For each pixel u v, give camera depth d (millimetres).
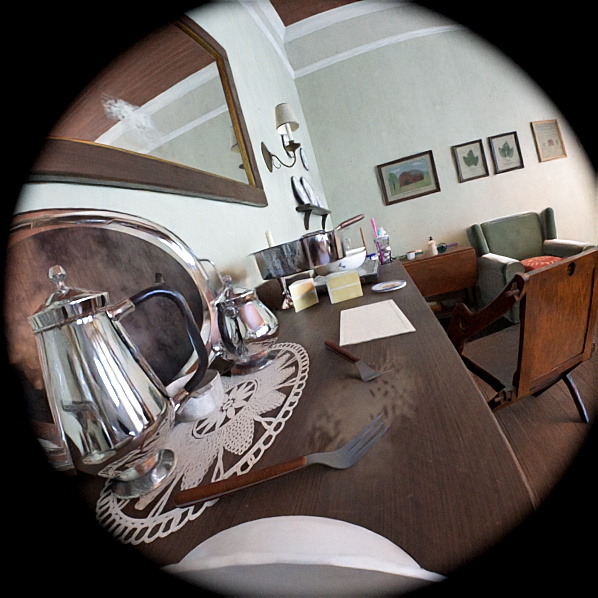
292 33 2519
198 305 611
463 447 204
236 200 934
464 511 153
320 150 2795
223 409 375
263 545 55
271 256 637
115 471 210
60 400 196
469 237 2486
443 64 2302
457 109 2386
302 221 1803
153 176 564
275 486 220
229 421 338
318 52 2542
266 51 1850
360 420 276
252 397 388
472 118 2373
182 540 180
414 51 2332
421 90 2420
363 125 2635
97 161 431
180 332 533
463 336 1118
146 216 570
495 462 180
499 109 2285
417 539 146
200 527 191
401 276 957
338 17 2380
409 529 154
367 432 256
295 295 852
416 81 2409
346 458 228
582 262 789
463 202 2588
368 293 837
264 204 1152
